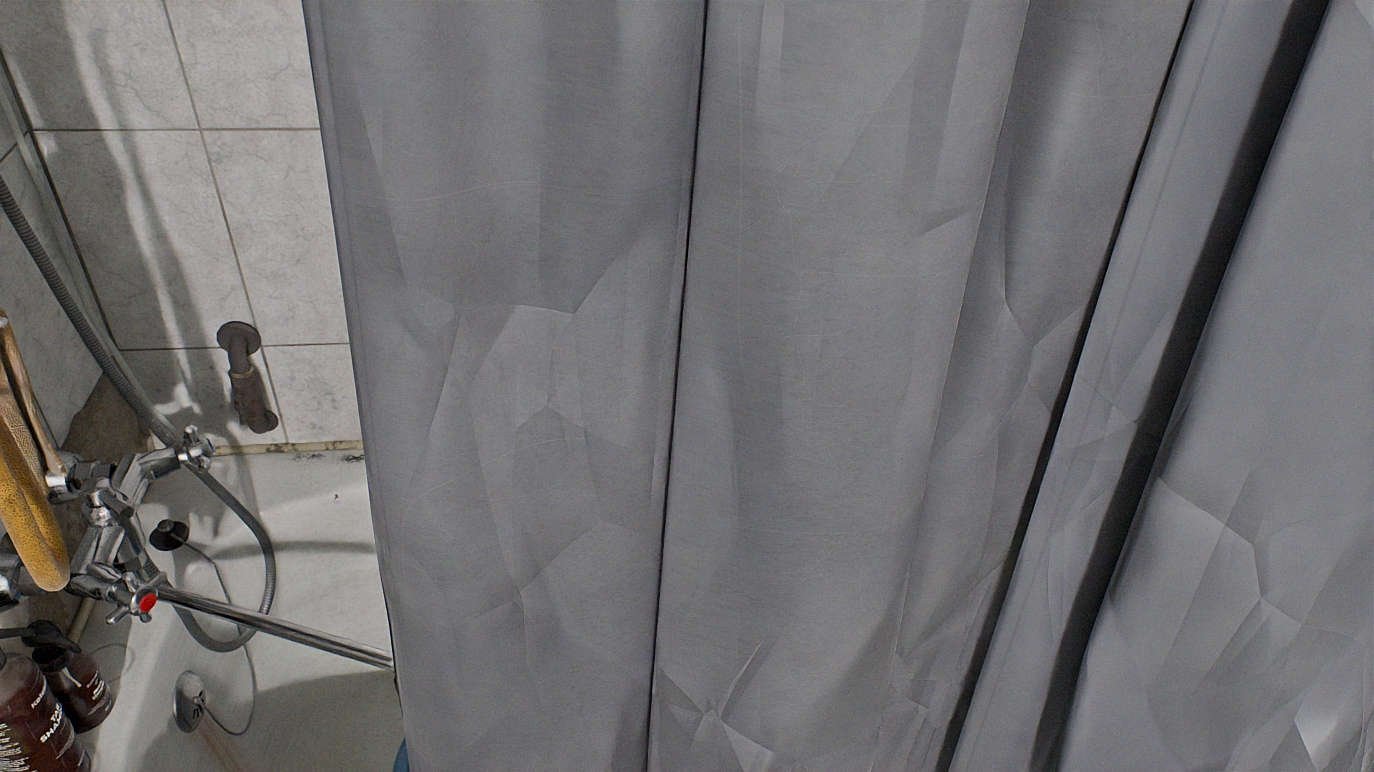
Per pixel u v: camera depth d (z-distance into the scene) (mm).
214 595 1325
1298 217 437
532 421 520
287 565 1417
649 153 433
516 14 403
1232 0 418
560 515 562
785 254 431
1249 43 428
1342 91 407
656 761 688
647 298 481
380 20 377
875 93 384
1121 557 569
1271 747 653
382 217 427
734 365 475
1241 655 575
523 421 519
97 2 1083
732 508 528
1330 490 507
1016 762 736
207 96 1154
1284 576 540
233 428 1442
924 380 478
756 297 449
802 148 401
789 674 599
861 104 387
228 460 1448
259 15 1106
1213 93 441
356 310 467
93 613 1235
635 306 481
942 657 706
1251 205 447
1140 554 559
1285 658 580
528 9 403
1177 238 482
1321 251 442
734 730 640
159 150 1186
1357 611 585
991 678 692
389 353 471
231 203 1235
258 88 1154
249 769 1378
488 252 457
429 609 581
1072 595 631
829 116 391
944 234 430
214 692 1313
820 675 601
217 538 1334
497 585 577
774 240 429
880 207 415
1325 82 407
